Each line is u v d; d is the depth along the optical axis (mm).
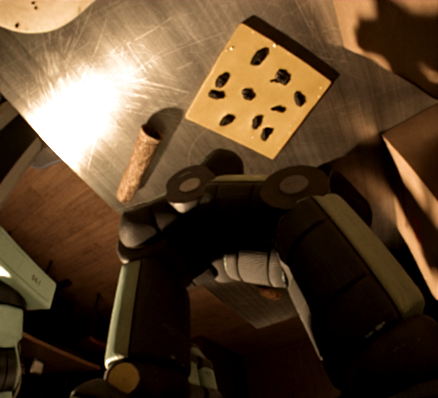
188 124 262
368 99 251
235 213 95
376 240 64
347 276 57
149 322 83
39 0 164
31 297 545
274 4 188
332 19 196
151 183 306
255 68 221
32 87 212
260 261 112
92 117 245
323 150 293
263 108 248
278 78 226
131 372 69
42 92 218
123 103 240
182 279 119
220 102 241
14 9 165
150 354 74
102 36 194
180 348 82
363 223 70
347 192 268
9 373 446
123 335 79
